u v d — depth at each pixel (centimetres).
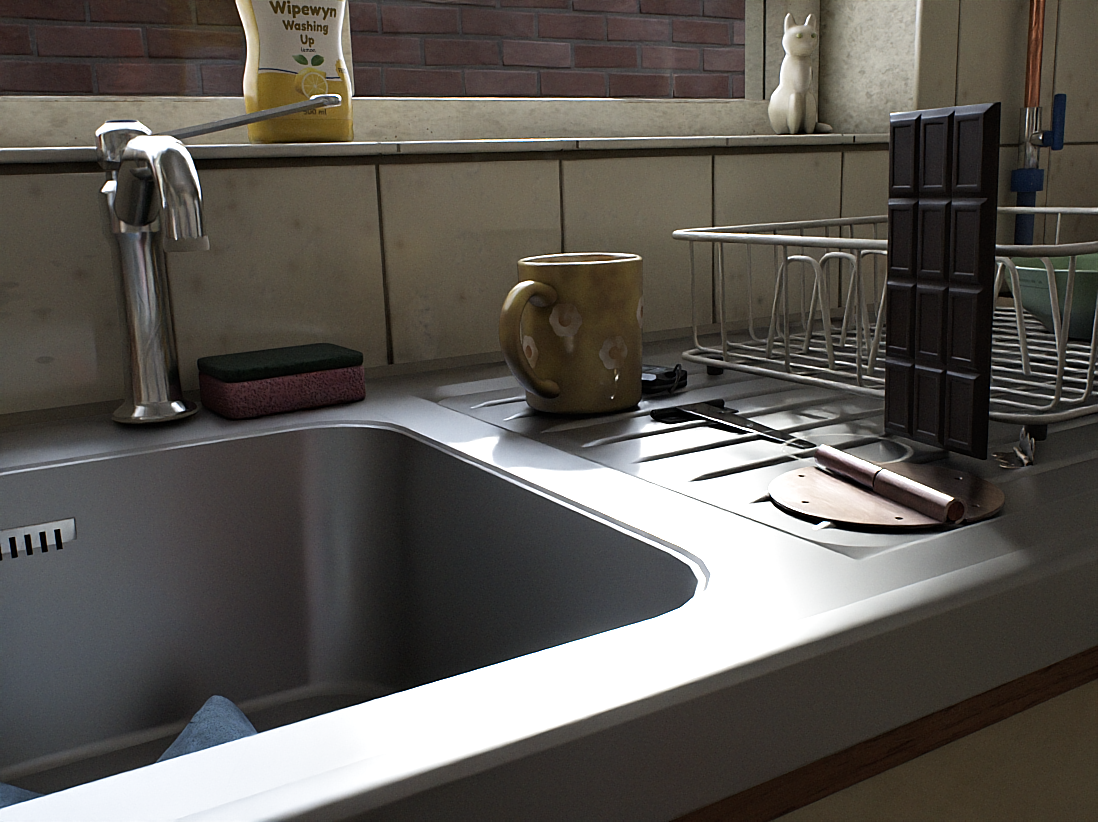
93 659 61.4
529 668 32.5
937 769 42.4
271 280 75.6
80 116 79.6
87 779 58.9
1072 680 46.0
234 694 65.8
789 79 104.2
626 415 67.6
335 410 70.0
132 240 64.6
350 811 25.8
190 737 55.4
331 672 68.4
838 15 112.6
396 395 74.1
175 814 25.6
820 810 39.2
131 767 60.0
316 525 67.3
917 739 41.1
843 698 34.3
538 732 28.6
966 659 37.3
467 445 59.7
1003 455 55.6
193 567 63.9
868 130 111.3
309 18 77.4
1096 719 47.9
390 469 65.7
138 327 65.8
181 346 73.2
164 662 63.5
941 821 43.2
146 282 65.5
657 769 30.6
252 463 65.1
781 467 55.5
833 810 39.6
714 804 36.0
